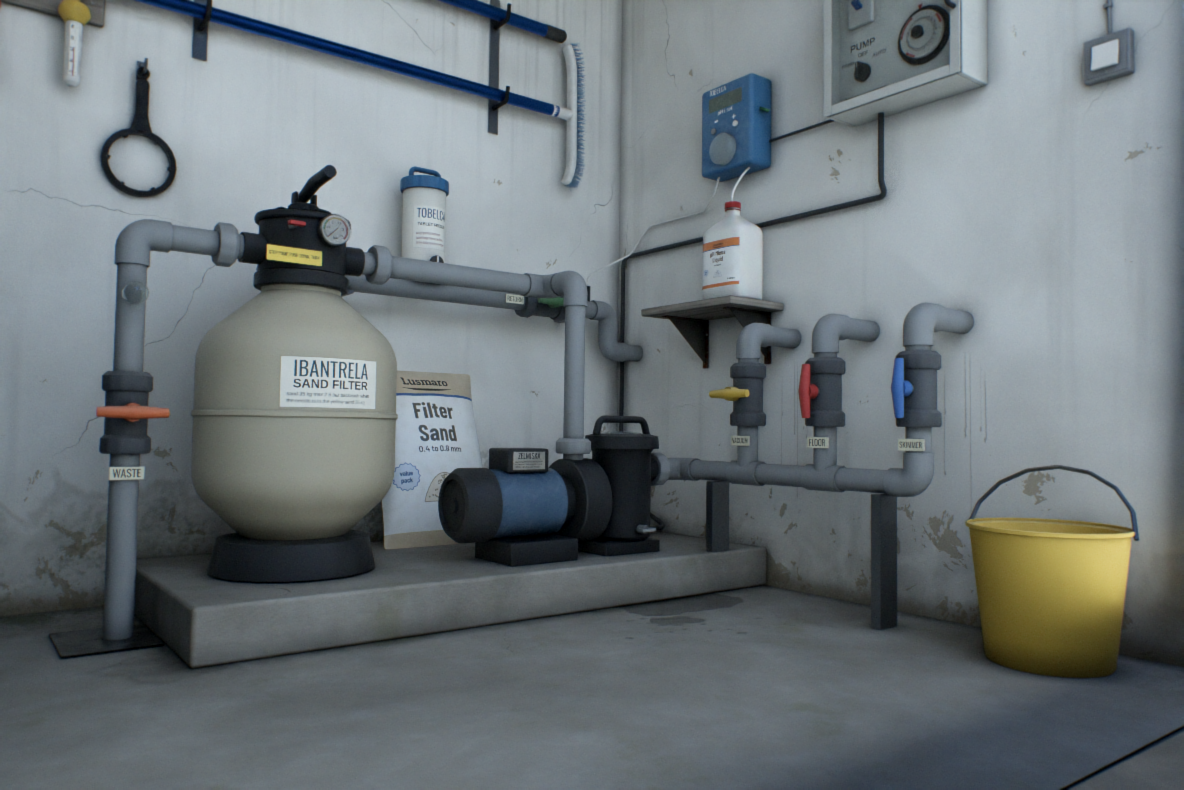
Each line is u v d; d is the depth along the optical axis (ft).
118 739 3.599
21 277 5.974
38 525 5.994
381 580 5.551
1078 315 5.485
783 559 7.295
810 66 7.268
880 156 6.546
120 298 5.274
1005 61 5.928
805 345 7.197
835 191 7.015
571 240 8.845
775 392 7.434
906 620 6.097
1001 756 3.543
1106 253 5.368
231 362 5.352
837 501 6.884
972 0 5.919
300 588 5.242
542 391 8.577
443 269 6.582
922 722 3.947
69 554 6.101
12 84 5.973
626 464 6.898
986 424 5.936
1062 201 5.591
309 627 5.016
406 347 7.705
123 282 5.277
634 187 9.056
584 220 8.954
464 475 6.123
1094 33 5.474
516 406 8.388
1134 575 5.175
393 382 5.952
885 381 6.579
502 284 6.902
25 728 3.714
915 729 3.852
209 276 6.717
